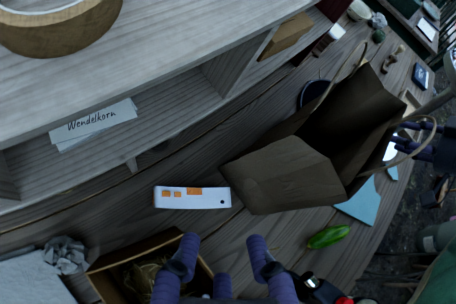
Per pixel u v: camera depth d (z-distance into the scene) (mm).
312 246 269
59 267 127
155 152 351
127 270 174
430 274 129
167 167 339
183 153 368
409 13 926
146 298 148
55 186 145
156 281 64
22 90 76
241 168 317
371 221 328
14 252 115
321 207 350
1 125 61
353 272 241
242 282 214
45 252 132
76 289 124
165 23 138
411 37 937
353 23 862
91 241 198
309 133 455
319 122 414
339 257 268
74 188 238
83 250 172
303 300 165
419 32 905
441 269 122
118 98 101
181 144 379
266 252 101
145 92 263
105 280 137
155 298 51
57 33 87
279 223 312
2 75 75
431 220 969
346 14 890
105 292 112
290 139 227
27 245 140
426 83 719
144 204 278
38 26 78
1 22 70
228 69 266
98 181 275
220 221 294
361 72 354
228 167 339
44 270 118
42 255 132
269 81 551
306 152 221
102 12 106
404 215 1007
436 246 677
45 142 171
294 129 236
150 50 121
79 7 93
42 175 146
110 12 114
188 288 181
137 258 203
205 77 309
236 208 318
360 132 364
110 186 279
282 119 485
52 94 83
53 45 89
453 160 219
